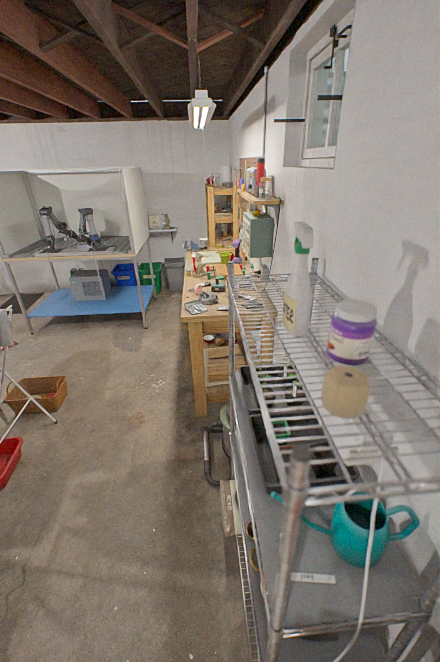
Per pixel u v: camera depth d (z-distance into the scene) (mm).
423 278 672
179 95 3716
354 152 929
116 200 3906
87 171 3699
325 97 1001
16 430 2342
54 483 1944
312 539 789
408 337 732
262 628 927
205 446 2127
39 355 3265
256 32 1817
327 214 1145
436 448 662
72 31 1584
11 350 3366
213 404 2547
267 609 672
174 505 1803
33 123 3893
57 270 4789
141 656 1253
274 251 1984
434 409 660
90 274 3908
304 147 1605
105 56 2313
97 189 3833
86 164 4151
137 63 2186
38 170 3661
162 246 4746
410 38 668
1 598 1432
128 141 4068
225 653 1255
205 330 2093
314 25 1176
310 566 737
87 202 3895
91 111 3642
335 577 716
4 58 1978
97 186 3817
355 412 515
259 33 1744
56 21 1519
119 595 1432
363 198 893
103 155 4119
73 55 2073
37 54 1629
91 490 1897
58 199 3858
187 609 1382
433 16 603
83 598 1425
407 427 754
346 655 873
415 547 752
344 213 1013
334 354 672
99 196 3872
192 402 2573
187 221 4603
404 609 663
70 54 2021
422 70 639
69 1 1522
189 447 2167
